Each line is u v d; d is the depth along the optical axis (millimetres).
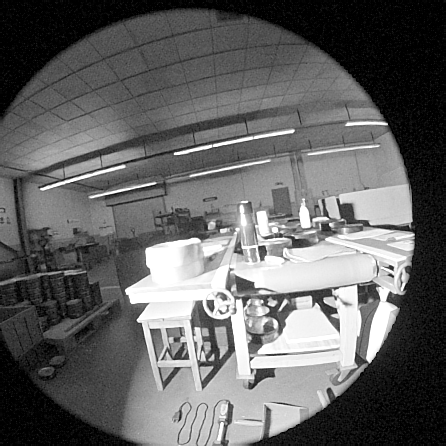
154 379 1142
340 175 9178
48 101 3359
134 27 2252
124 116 4574
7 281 1849
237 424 748
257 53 3114
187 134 6181
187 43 2759
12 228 6468
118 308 2397
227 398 919
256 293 656
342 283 580
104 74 3100
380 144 8008
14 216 6610
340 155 9119
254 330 1149
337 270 577
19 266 6533
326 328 981
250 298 1583
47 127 4218
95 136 5227
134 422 818
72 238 9630
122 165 6233
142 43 2611
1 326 1050
